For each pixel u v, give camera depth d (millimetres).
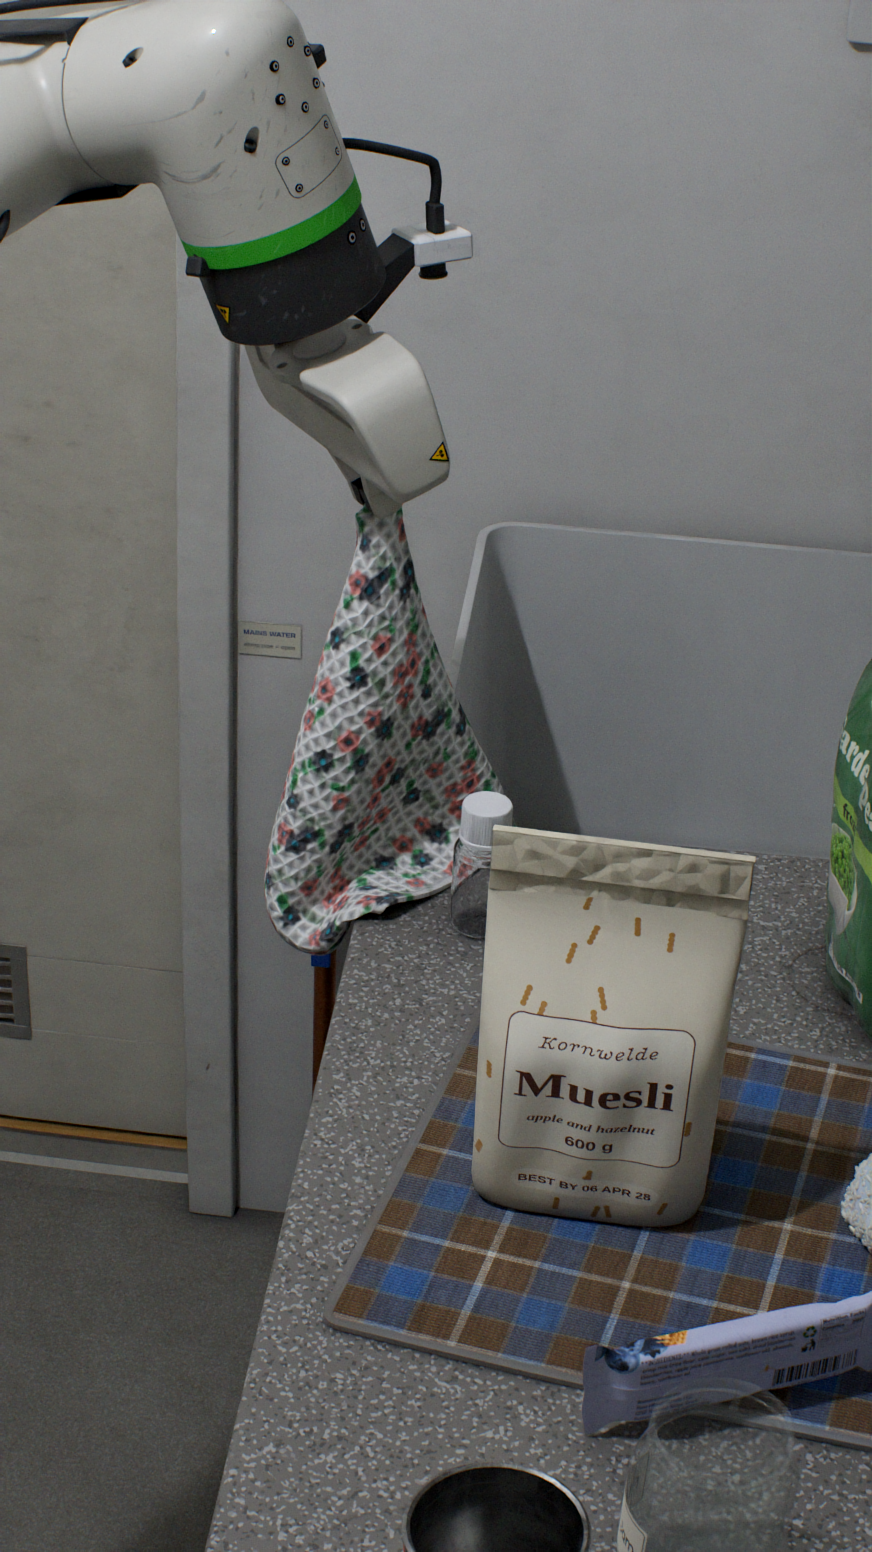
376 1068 1329
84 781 2417
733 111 1896
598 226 1961
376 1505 1040
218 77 1182
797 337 1990
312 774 1449
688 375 2019
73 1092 2629
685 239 1958
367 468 1306
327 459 2098
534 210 1960
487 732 2139
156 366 2177
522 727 2162
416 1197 1227
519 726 2162
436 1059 1338
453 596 2153
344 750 1442
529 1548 942
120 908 2492
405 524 2122
